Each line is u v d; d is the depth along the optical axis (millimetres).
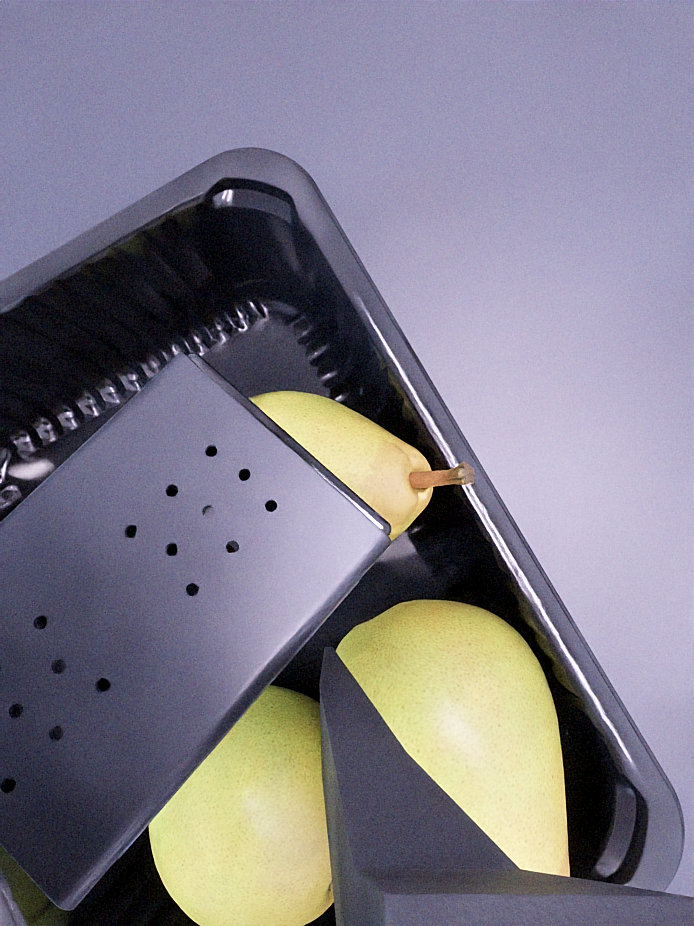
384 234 255
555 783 169
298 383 253
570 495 244
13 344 211
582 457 244
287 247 213
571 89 254
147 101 266
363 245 256
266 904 178
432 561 243
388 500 176
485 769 158
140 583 99
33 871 89
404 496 176
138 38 268
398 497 176
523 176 253
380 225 256
